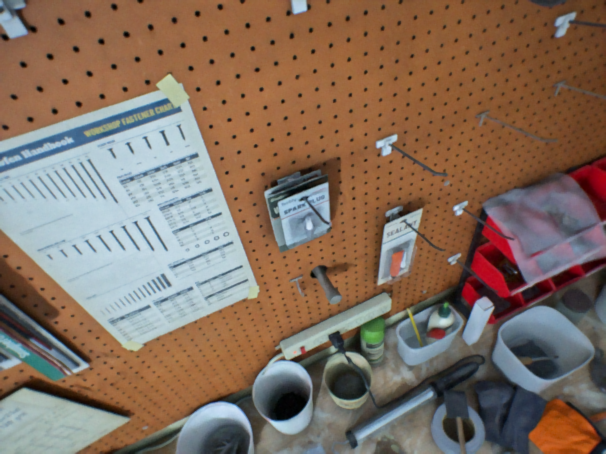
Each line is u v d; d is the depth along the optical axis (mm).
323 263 796
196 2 398
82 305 602
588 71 739
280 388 1085
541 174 924
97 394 772
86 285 579
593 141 923
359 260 844
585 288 1195
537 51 647
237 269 696
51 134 423
